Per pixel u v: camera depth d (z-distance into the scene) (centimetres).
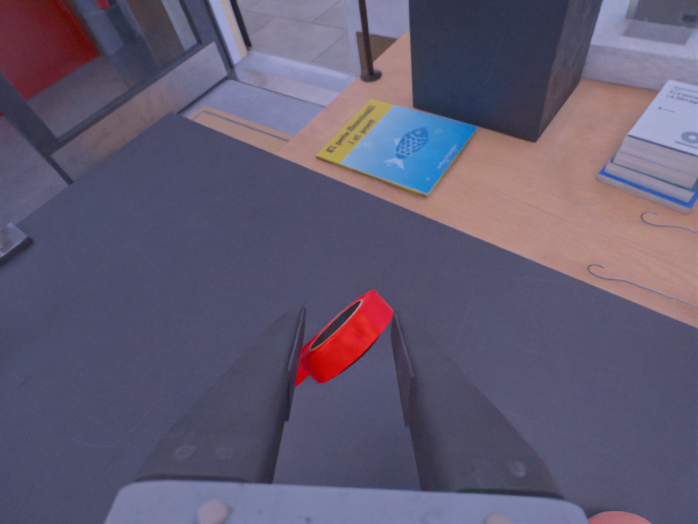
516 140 90.3
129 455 44.7
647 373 41.9
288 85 229.8
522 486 10.1
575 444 39.2
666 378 41.4
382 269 54.0
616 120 89.3
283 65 244.1
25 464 45.8
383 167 90.1
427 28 85.1
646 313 45.5
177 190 69.4
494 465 10.6
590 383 42.1
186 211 66.1
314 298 53.0
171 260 60.4
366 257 55.6
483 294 49.8
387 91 108.1
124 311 56.2
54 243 66.2
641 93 93.2
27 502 43.4
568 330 45.7
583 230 74.2
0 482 45.1
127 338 53.6
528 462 10.8
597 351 43.9
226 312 53.7
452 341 46.9
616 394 41.2
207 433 11.0
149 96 210.8
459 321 48.2
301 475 41.1
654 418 39.5
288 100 221.8
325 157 94.9
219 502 8.3
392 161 90.8
